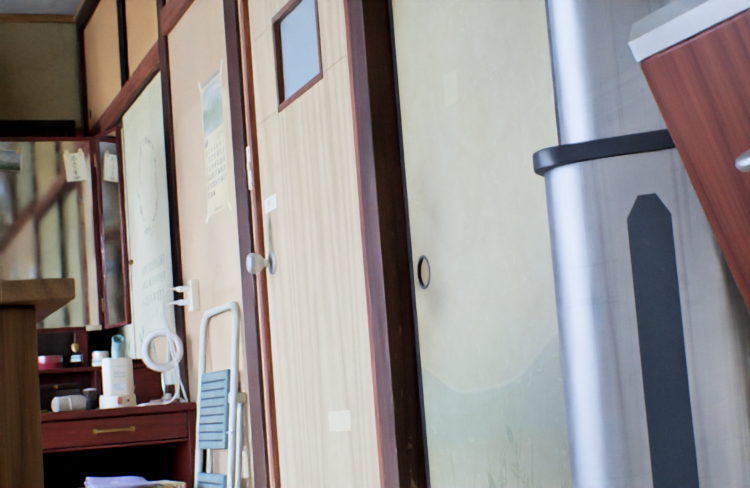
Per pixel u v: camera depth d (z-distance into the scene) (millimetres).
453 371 2627
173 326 4774
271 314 3616
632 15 1157
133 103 5322
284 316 3506
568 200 1149
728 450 1074
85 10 6184
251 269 3555
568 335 1150
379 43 2866
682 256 1099
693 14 882
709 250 1091
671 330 1098
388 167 2835
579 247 1139
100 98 6023
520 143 2335
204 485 4039
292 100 3377
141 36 5320
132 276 5453
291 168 3412
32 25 6382
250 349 3758
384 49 2869
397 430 2764
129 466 4572
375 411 2862
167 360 4441
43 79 6365
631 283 1114
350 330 3040
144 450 4596
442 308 2667
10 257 4502
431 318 2719
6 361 1387
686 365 1091
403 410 2774
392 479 2782
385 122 2847
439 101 2650
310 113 3258
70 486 4498
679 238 1101
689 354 1091
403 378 2783
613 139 1127
